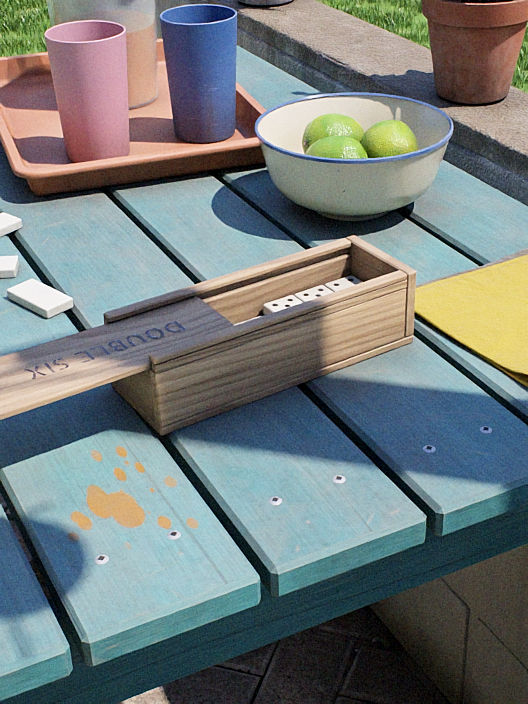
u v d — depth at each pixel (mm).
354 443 679
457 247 889
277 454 653
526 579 1201
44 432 678
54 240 911
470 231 905
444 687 1440
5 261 862
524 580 1205
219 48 1035
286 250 884
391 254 873
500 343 743
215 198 976
